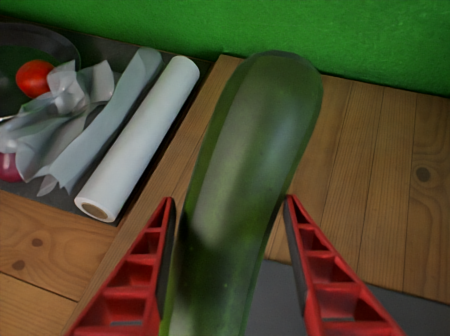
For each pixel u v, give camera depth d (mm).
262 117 146
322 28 584
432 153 527
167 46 726
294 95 146
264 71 146
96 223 511
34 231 508
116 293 127
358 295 128
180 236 162
